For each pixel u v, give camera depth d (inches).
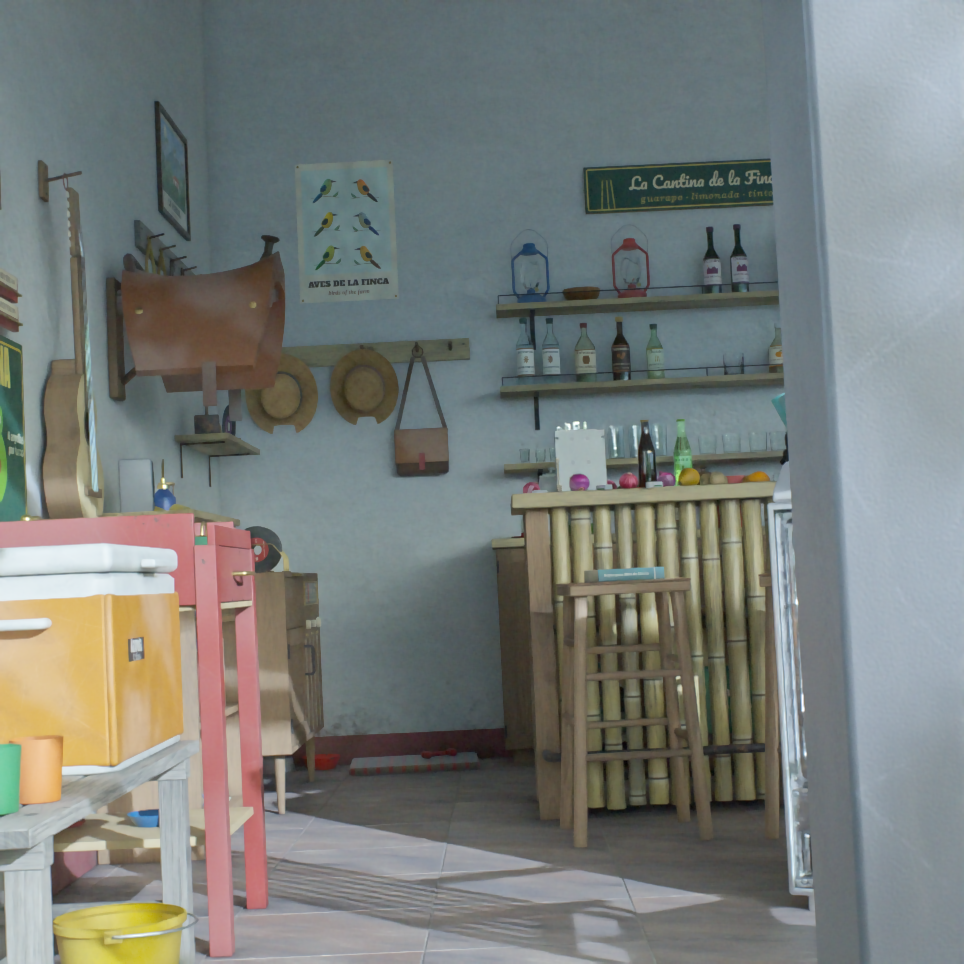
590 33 280.45
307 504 276.37
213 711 134.61
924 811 25.42
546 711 201.16
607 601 202.18
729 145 279.05
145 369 192.25
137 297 195.07
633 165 278.17
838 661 25.99
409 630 274.95
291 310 278.30
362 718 274.19
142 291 195.42
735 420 276.33
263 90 280.55
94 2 201.32
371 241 278.75
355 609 275.26
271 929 143.38
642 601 202.44
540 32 280.56
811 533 27.73
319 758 265.90
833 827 27.02
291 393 272.30
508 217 278.78
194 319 193.84
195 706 183.28
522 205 278.87
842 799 26.18
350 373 273.37
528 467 267.61
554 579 202.91
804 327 27.46
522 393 271.71
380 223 278.91
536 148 279.41
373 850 183.54
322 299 278.27
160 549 126.71
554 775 200.70
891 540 25.67
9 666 109.01
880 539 25.67
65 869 169.57
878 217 25.97
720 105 279.46
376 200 279.15
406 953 131.57
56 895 164.58
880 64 26.11
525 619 257.83
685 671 181.07
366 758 270.14
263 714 215.65
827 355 25.91
